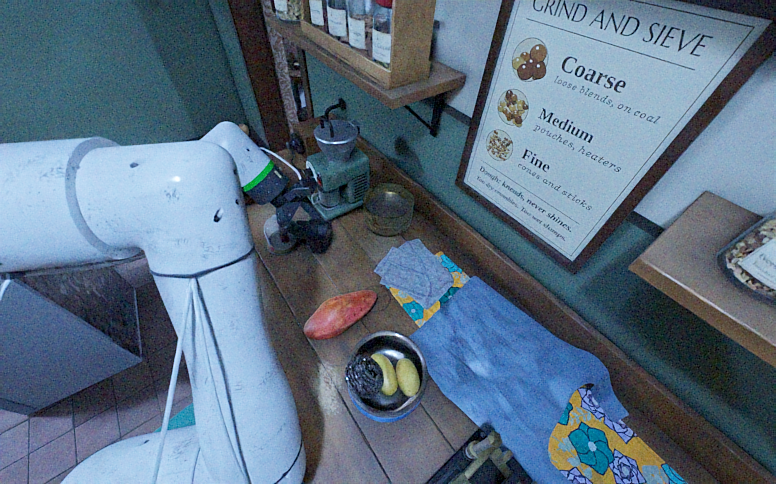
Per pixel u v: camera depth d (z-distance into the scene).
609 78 0.467
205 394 0.355
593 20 0.453
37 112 1.984
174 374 0.312
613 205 0.541
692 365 0.560
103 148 0.299
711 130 0.412
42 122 2.026
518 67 0.572
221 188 0.308
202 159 0.296
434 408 0.660
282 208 0.787
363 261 0.910
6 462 1.266
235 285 0.334
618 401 0.676
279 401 0.401
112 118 2.228
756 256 0.305
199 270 0.307
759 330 0.295
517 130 0.630
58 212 0.261
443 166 0.882
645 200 0.509
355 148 0.968
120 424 1.363
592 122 0.512
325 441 0.616
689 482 0.588
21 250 0.271
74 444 1.313
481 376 0.702
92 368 1.386
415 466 0.593
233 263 0.326
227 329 0.338
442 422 0.643
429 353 0.731
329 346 0.741
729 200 0.427
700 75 0.389
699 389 0.569
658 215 0.503
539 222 0.683
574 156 0.559
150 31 2.066
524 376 0.704
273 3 1.898
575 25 0.473
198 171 0.292
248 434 0.370
